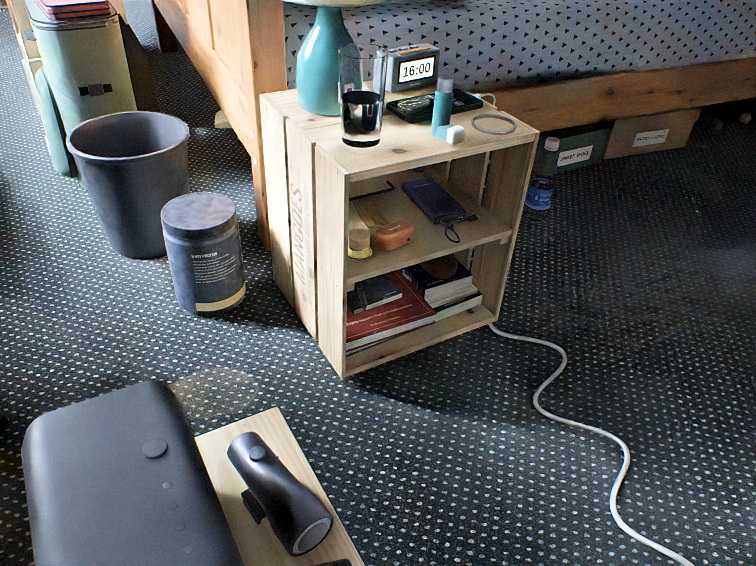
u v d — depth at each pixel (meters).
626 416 1.041
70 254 1.337
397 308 1.110
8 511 0.849
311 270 1.032
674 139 1.917
